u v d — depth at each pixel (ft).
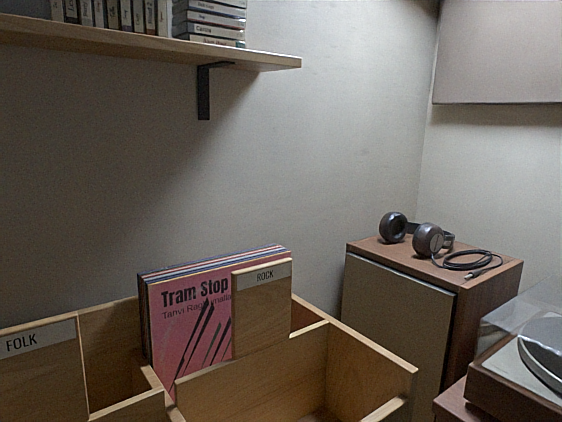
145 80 2.186
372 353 2.235
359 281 3.314
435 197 3.986
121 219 2.267
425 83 3.820
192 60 2.123
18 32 1.466
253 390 2.211
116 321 2.256
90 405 2.264
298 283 3.302
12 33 1.490
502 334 3.207
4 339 1.377
